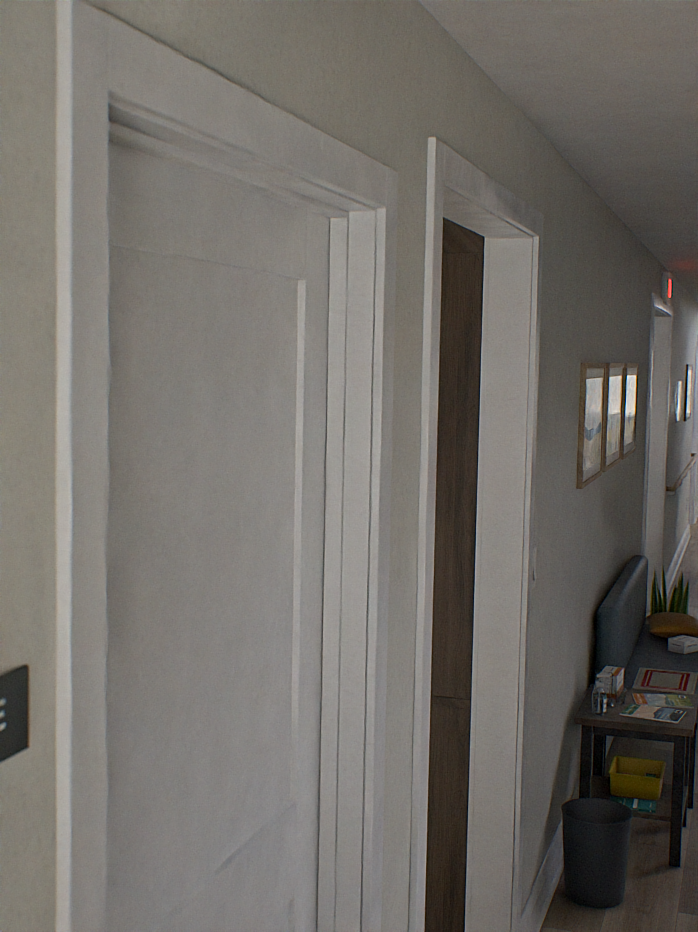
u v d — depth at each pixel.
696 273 8.802
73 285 1.121
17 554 1.086
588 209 4.532
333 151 1.779
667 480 9.563
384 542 2.120
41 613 1.127
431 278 2.353
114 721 1.453
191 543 1.632
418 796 2.439
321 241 2.025
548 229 3.704
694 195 4.740
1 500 1.059
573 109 3.171
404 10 2.150
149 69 1.240
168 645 1.581
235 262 1.698
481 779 3.618
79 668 1.162
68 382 1.126
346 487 2.093
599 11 2.281
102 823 1.218
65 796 1.159
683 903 4.209
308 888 2.110
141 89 1.226
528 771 3.807
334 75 1.820
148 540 1.515
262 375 1.841
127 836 1.497
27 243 1.078
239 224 1.705
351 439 2.083
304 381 1.979
